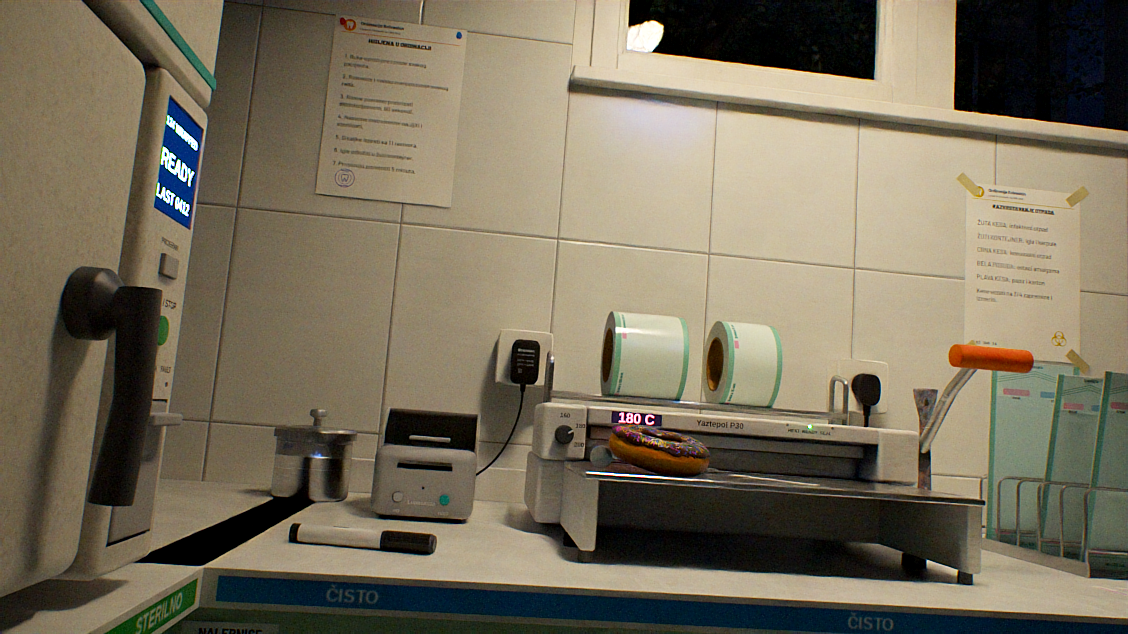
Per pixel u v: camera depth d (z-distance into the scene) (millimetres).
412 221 1258
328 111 1259
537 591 631
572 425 918
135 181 493
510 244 1271
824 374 1304
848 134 1356
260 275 1223
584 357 1264
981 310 1344
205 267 1215
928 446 972
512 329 1213
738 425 939
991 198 1369
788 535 943
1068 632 675
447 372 1238
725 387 1078
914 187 1358
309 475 1034
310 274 1231
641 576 701
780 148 1339
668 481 752
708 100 1335
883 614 659
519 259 1270
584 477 752
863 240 1338
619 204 1298
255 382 1205
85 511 469
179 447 1182
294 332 1219
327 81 1267
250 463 1191
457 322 1248
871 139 1359
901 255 1342
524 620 627
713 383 1154
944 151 1372
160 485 1090
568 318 1268
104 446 417
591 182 1297
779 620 649
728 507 938
